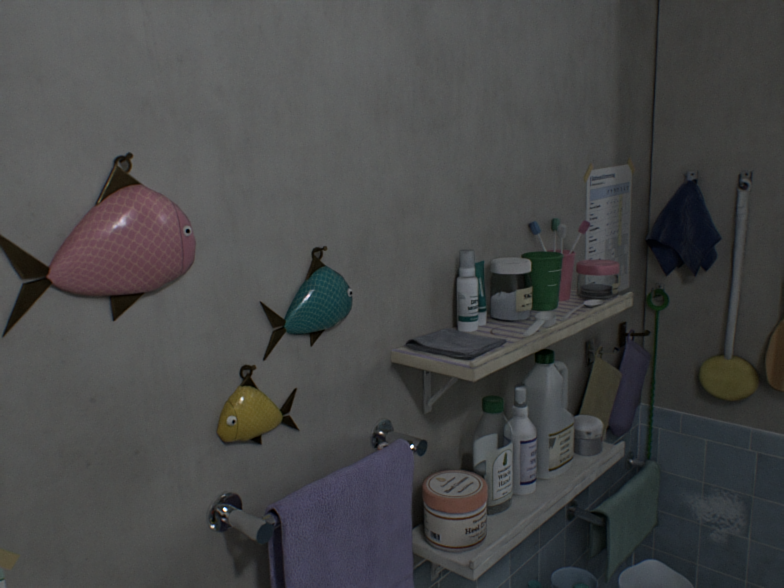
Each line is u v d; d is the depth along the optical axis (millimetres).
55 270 621
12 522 627
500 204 1160
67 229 632
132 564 724
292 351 854
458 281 1056
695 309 1599
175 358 732
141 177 680
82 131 632
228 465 801
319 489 817
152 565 742
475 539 1011
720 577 1674
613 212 1490
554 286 1168
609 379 1494
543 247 1236
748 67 1435
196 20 704
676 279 1615
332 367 909
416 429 1061
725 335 1566
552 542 1451
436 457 1110
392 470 902
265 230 801
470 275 1051
